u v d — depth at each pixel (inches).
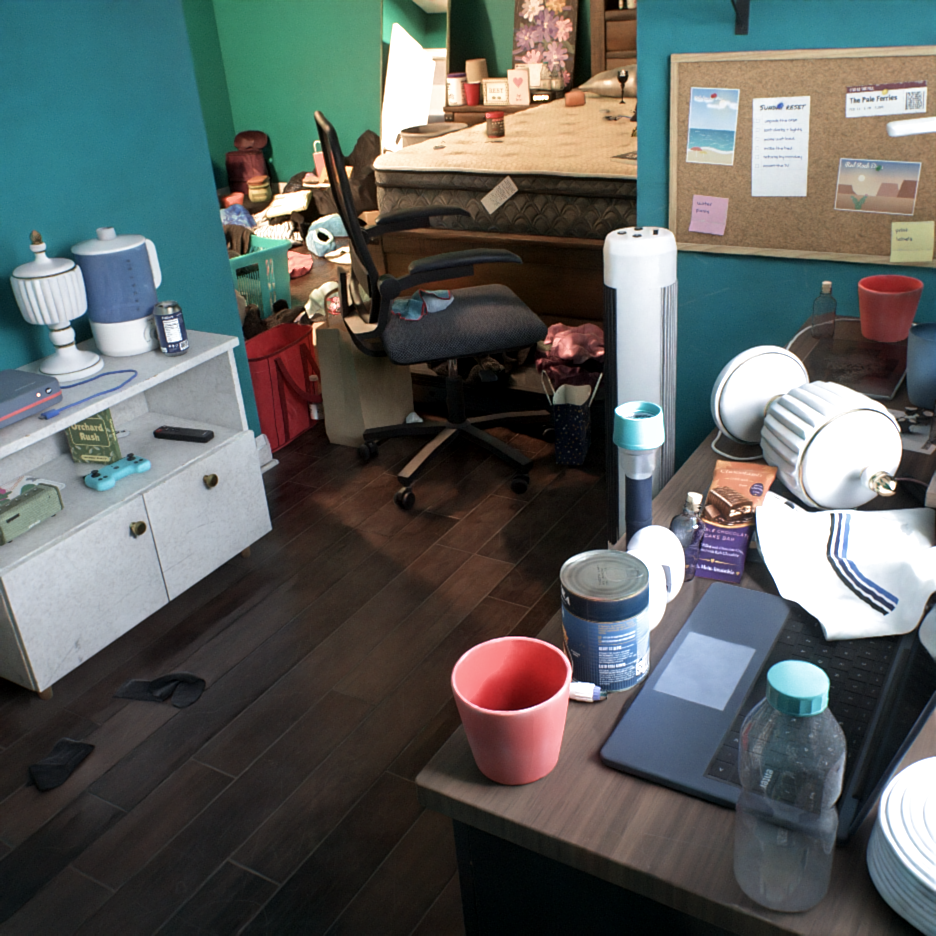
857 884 30.56
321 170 254.13
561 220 141.90
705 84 79.99
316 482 122.91
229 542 102.03
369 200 242.01
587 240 138.70
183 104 106.85
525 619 94.00
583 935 35.19
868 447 47.50
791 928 29.39
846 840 31.61
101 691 89.34
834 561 44.80
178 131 106.91
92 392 87.27
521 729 33.51
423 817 73.10
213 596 101.79
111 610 90.33
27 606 82.62
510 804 34.57
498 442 117.82
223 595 101.81
